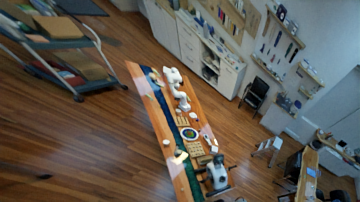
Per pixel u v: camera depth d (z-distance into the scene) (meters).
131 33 3.286
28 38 1.820
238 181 2.815
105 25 3.085
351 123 3.611
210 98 3.540
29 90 2.154
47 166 1.876
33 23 1.804
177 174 1.663
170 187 2.222
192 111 2.189
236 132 3.431
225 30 3.109
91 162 2.012
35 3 1.880
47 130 2.022
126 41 3.137
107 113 2.357
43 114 2.083
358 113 3.394
